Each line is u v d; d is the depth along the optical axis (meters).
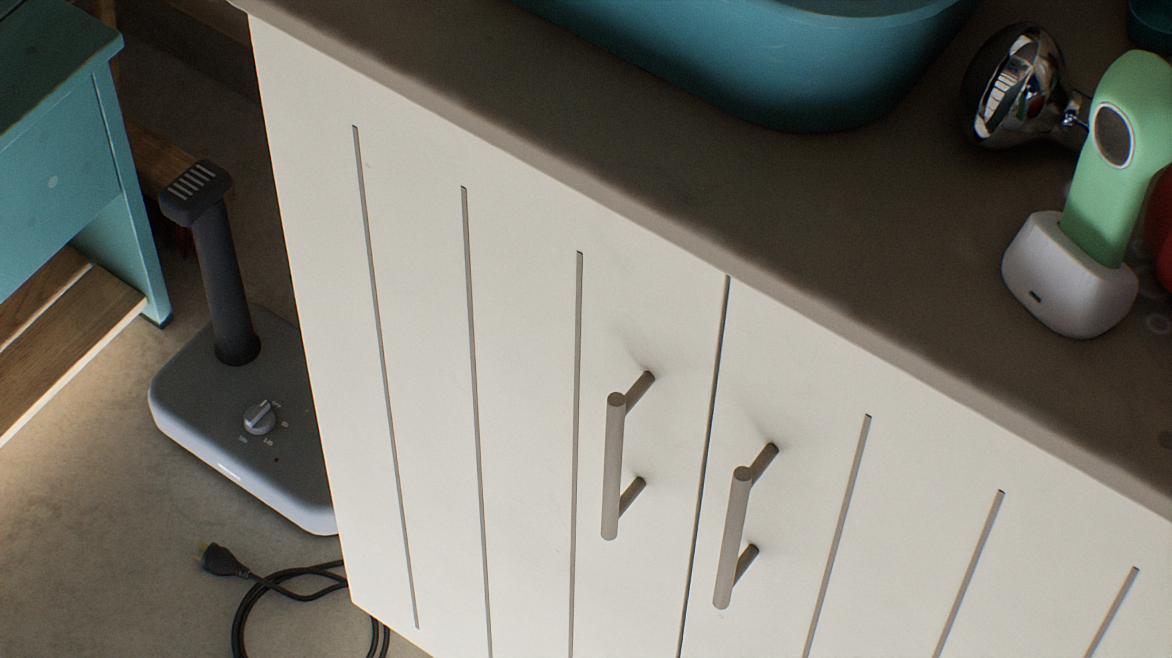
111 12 2.001
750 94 1.048
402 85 1.112
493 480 1.431
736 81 1.045
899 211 1.039
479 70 1.101
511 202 1.142
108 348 2.079
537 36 1.119
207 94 2.318
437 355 1.344
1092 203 0.947
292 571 1.897
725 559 1.192
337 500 1.662
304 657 1.851
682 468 1.238
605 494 1.232
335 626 1.873
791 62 1.001
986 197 1.046
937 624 1.175
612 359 1.197
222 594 1.893
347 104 1.182
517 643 1.634
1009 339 0.986
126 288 2.056
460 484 1.473
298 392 1.972
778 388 1.102
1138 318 0.995
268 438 1.936
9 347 2.004
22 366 1.989
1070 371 0.974
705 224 1.032
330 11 1.131
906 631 1.205
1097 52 1.120
